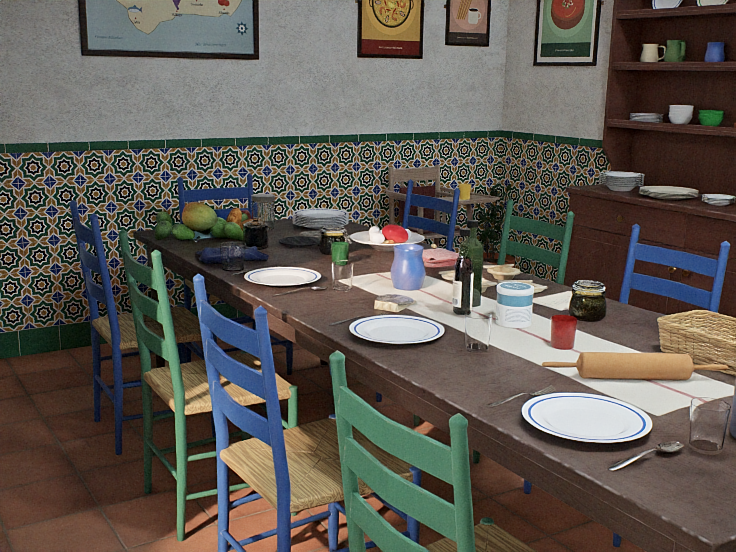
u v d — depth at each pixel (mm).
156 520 2865
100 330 3426
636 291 4379
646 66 4459
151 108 4563
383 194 5422
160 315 2585
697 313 2346
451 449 1355
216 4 4622
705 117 4257
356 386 4106
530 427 1776
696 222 4035
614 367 2032
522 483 3163
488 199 4887
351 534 1737
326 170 5175
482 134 5723
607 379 2061
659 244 4230
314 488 2141
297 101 4994
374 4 5117
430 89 5457
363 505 1661
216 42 4664
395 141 5388
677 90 4556
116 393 3287
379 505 2986
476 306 2675
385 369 2122
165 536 2768
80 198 4457
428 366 2133
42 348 4511
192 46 4601
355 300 2734
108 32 4363
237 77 4775
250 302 2792
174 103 4621
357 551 1745
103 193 4513
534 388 1996
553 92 5376
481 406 1883
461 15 5454
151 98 4552
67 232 4458
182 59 4596
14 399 3882
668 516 1428
